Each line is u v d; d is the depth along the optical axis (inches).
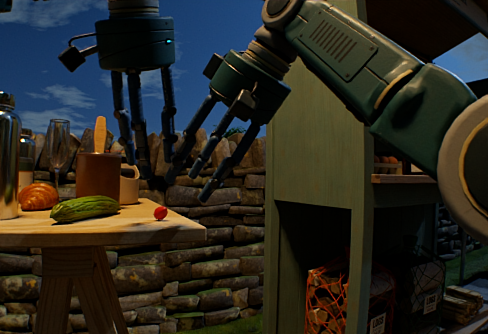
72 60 12.18
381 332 38.45
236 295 67.27
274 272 46.79
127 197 28.58
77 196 22.96
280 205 48.38
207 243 65.83
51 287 15.27
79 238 14.25
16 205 16.65
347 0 32.50
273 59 14.15
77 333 50.08
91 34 12.62
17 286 46.49
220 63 15.93
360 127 30.98
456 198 6.34
